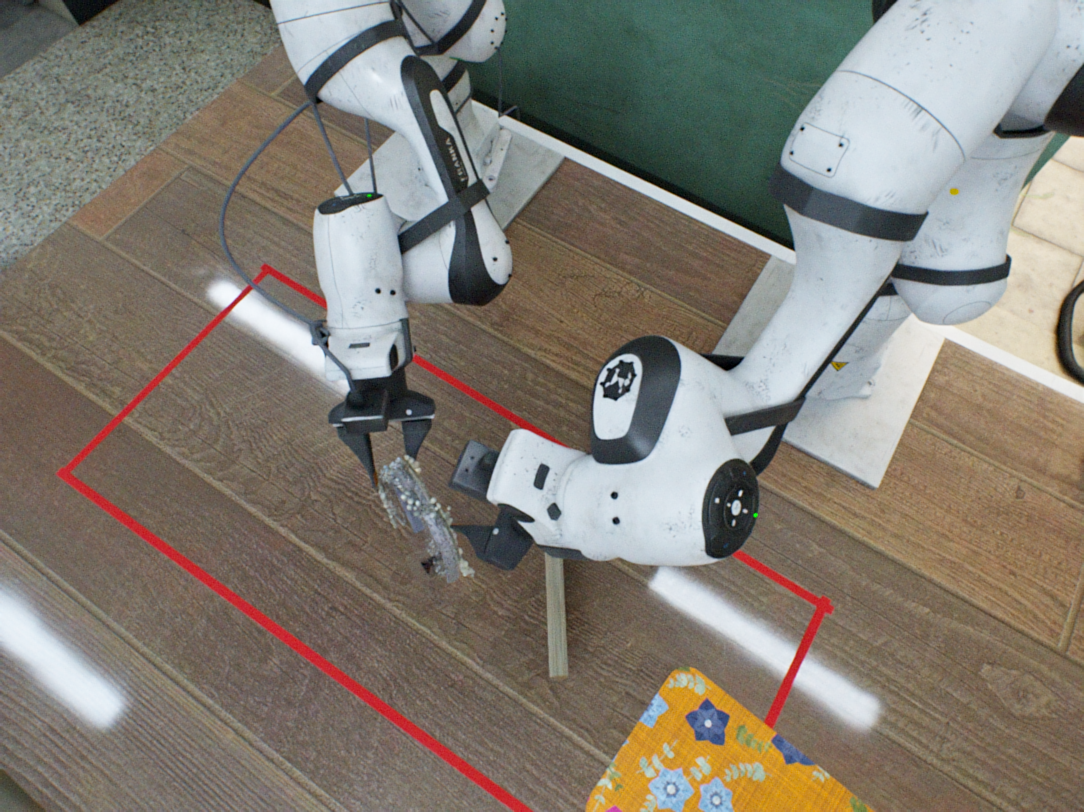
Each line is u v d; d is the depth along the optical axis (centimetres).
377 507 100.7
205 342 113.0
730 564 97.1
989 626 93.5
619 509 48.5
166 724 87.9
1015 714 88.7
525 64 230.1
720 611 94.3
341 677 90.4
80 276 118.8
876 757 86.4
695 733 87.4
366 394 68.5
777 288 116.4
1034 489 102.2
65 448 104.6
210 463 103.6
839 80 44.6
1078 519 100.2
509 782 85.1
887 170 42.8
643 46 197.3
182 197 126.8
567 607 94.4
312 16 64.0
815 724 88.1
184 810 83.7
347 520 99.8
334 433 105.9
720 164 214.7
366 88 63.8
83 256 120.7
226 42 282.5
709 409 49.2
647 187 128.5
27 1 290.1
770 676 90.6
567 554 55.1
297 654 91.7
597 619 93.8
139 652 91.7
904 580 96.2
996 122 43.4
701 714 88.4
